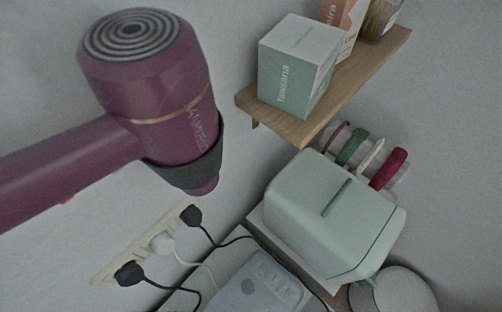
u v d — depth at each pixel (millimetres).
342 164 643
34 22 161
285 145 742
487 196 631
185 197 447
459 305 1028
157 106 152
